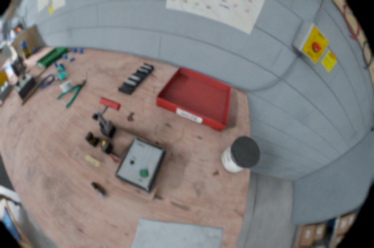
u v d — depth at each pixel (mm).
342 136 332
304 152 615
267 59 348
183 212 204
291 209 796
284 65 330
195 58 454
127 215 180
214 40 374
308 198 654
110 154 237
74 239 104
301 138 540
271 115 523
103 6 329
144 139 274
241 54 378
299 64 293
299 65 295
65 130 249
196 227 186
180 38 406
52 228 92
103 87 361
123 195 203
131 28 412
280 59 323
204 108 373
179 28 375
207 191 237
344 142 338
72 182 185
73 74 380
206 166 272
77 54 478
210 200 225
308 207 579
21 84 222
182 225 186
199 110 364
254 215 795
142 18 368
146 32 415
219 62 434
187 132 318
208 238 171
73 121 270
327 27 111
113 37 458
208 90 429
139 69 422
